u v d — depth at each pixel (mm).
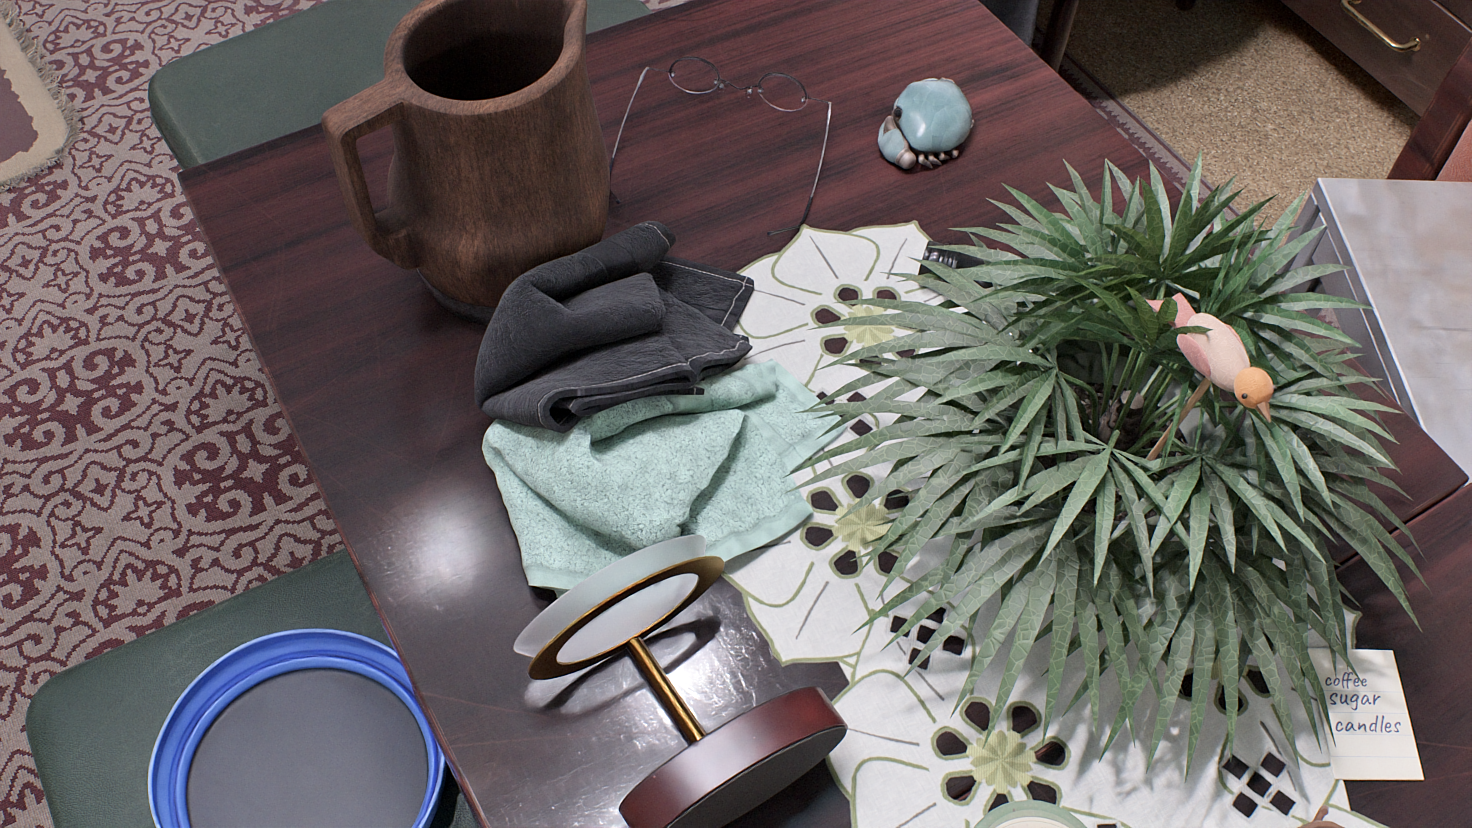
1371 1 1756
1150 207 587
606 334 731
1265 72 1951
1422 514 773
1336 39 1836
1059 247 637
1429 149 1450
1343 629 660
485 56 780
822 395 804
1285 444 599
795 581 728
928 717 685
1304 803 663
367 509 744
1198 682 619
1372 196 1061
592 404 693
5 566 1371
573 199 760
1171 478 610
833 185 910
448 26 751
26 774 1240
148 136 1762
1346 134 1878
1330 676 704
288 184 891
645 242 804
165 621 1344
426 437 775
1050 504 647
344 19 1272
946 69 988
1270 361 635
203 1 1936
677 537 709
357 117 686
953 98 923
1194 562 574
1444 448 913
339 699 857
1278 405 626
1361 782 671
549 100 701
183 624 895
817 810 654
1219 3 2046
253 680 855
